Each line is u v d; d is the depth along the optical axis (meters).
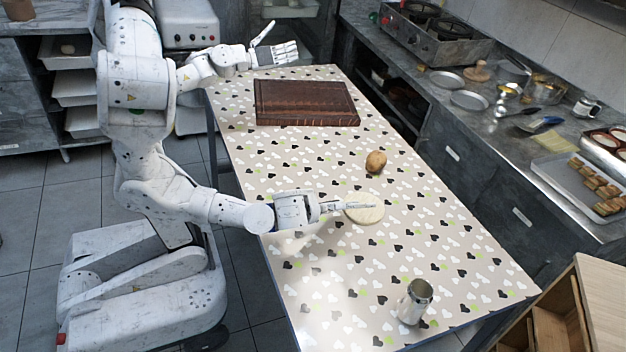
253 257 1.969
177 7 2.261
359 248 1.096
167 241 1.312
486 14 2.204
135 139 0.769
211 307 1.354
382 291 0.997
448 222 1.217
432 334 0.923
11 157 2.307
